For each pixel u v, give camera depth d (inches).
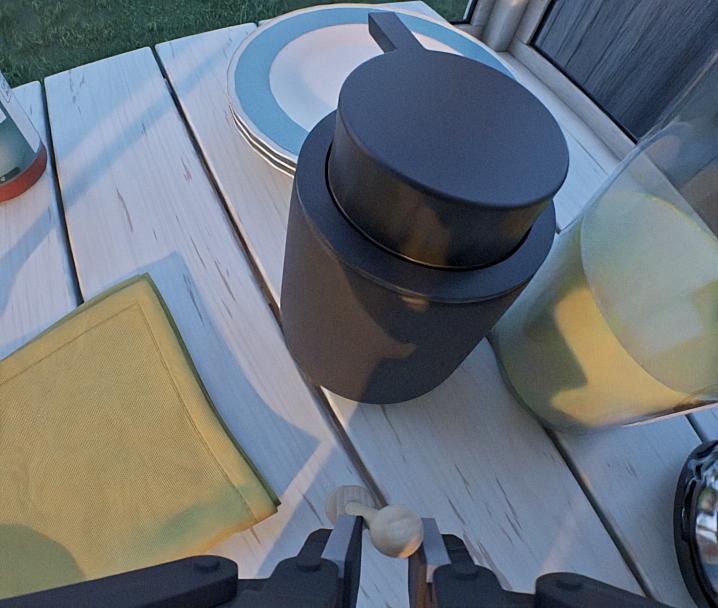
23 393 6.76
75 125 10.03
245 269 8.83
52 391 6.89
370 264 4.11
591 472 7.92
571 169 12.01
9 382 6.78
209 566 2.49
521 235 4.17
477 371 8.58
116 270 8.36
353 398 7.25
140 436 6.86
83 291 8.04
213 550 6.38
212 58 11.98
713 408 9.04
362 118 3.61
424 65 4.17
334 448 7.50
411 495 7.30
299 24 11.39
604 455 8.12
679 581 7.03
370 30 4.68
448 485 7.47
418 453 7.67
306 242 4.56
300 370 8.08
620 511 7.60
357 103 3.70
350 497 6.22
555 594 2.26
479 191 3.41
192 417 7.13
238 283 8.66
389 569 6.66
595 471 7.94
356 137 3.50
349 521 4.04
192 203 9.38
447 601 2.27
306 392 7.89
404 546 3.12
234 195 9.64
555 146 3.90
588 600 2.14
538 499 7.54
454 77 4.15
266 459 7.23
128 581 2.17
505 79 4.32
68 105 10.35
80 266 8.26
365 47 12.01
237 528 6.20
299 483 7.13
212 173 9.98
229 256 8.91
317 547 3.62
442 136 3.66
